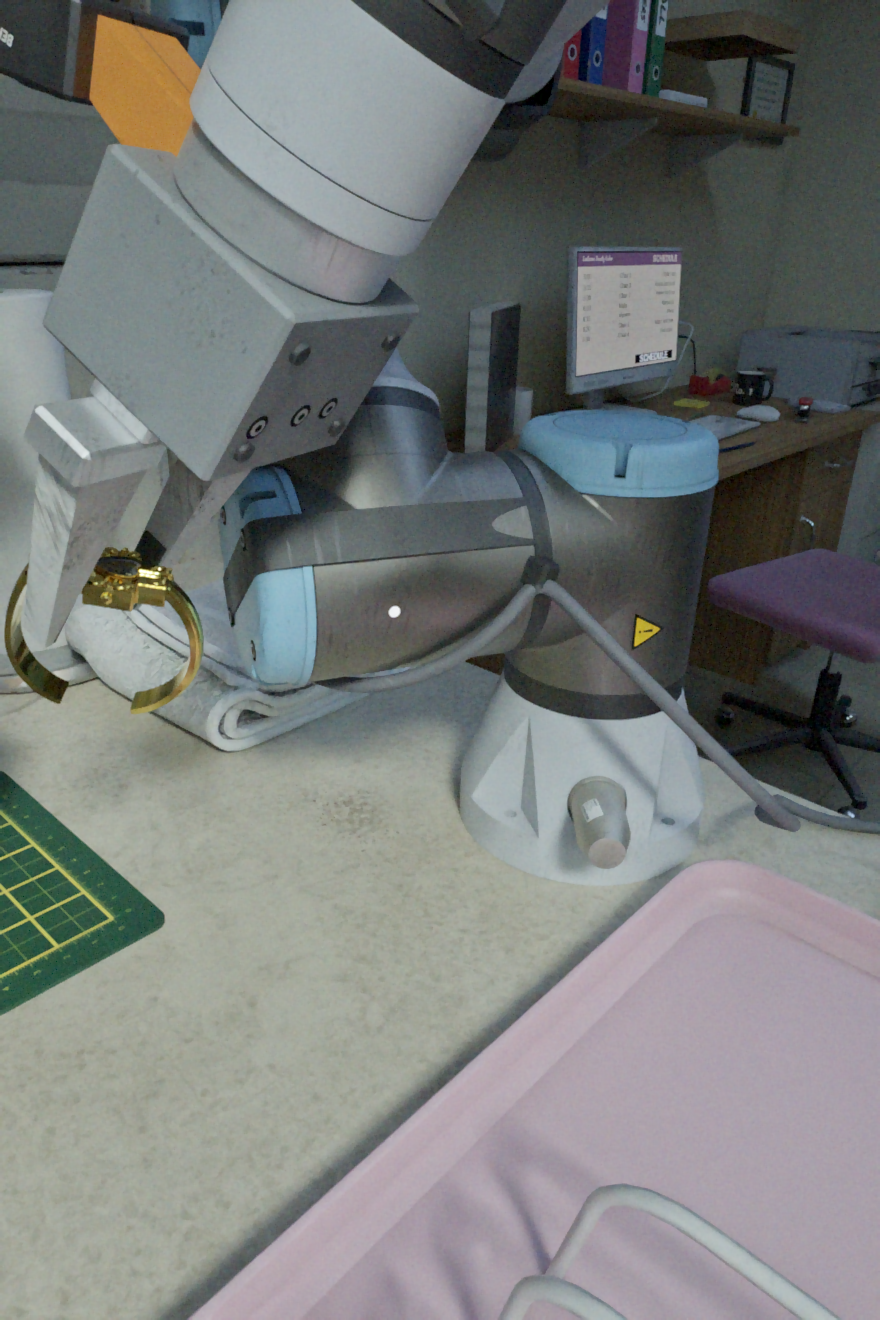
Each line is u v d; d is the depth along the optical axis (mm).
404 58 190
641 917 397
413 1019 370
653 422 427
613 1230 291
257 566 340
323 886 442
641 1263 282
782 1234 291
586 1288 274
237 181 210
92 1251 284
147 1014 369
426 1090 340
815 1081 343
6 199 672
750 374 2615
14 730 566
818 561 2248
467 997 381
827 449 2485
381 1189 294
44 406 234
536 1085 339
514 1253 283
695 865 429
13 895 427
